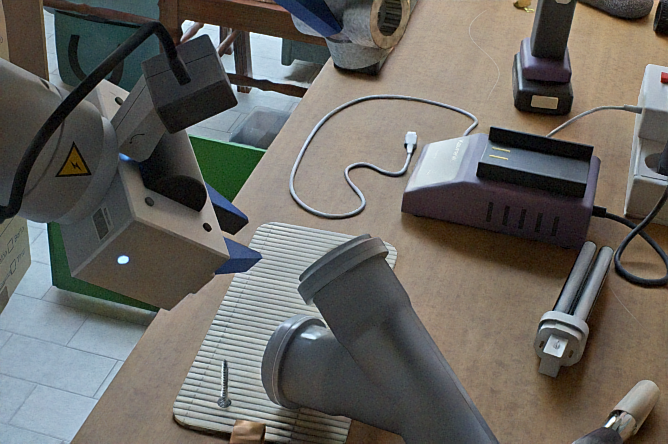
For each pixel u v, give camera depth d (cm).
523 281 90.8
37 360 189.7
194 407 75.8
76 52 259.1
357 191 99.8
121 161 62.8
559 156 97.7
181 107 60.5
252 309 84.9
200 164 214.7
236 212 74.6
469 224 95.9
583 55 127.1
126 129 62.4
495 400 79.0
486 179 94.3
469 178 94.3
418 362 68.7
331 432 74.8
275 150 105.1
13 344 192.6
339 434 74.7
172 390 77.6
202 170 215.4
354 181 101.6
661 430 77.7
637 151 101.4
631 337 85.9
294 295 86.7
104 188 62.0
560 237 94.0
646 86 112.4
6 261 198.6
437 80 119.4
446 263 92.2
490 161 96.2
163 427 74.6
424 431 68.0
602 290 90.6
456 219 96.0
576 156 98.1
